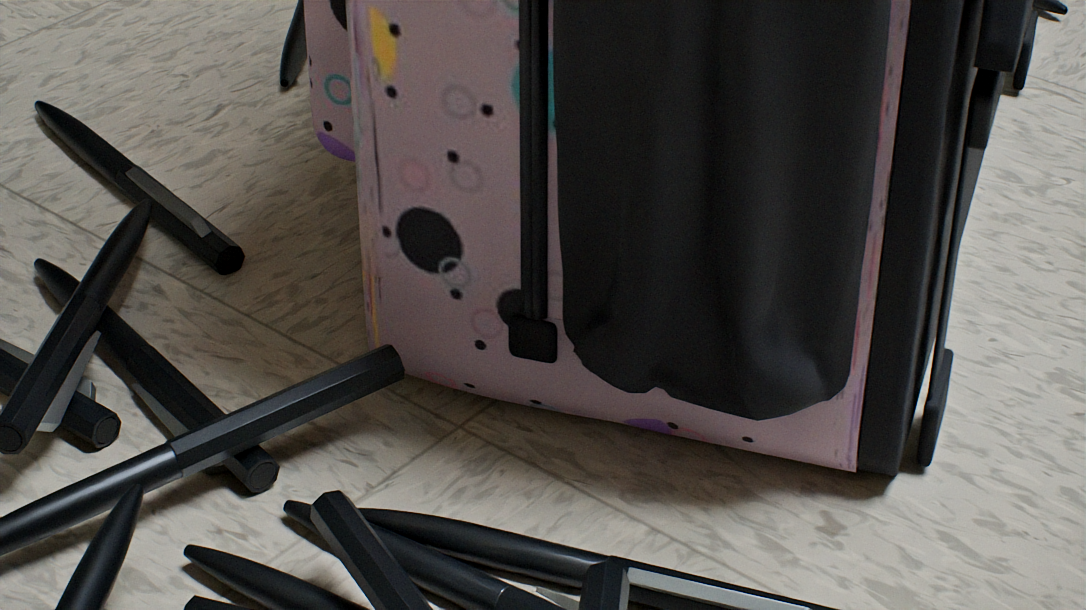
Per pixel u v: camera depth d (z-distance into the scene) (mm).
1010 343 560
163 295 582
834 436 488
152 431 524
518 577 473
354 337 563
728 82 425
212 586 470
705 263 462
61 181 642
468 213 488
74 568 476
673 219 451
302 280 589
